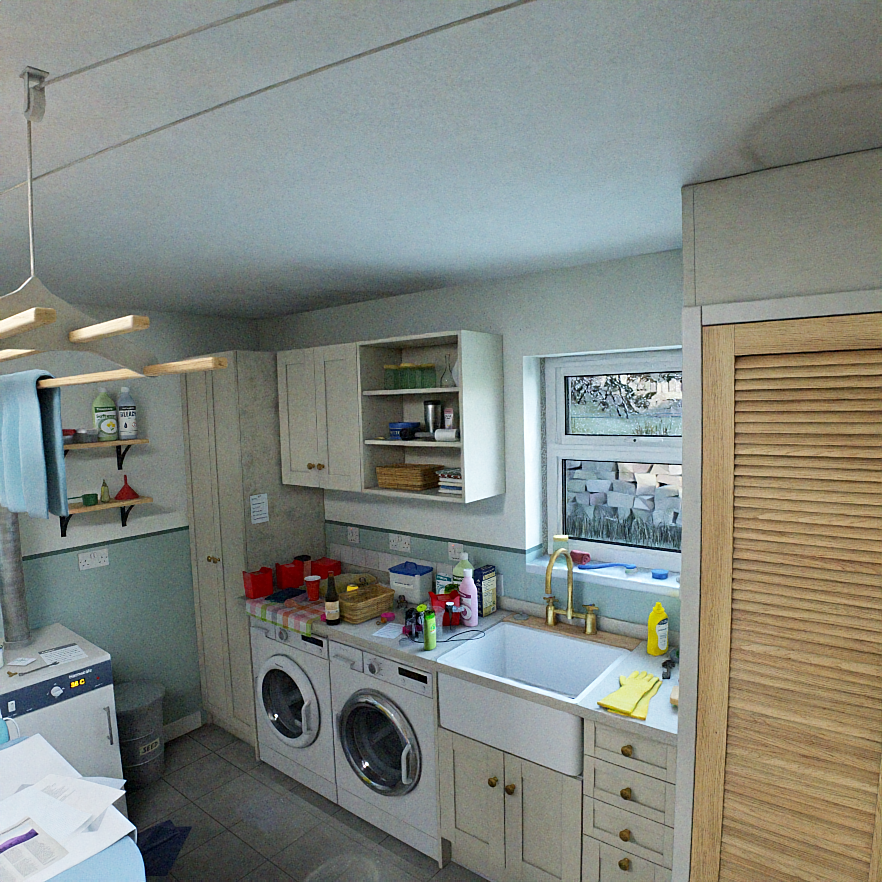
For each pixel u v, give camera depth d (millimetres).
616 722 1762
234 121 1075
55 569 2810
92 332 888
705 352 1462
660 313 2200
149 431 3172
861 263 1259
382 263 2274
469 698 2129
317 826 2572
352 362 2777
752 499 1429
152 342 3172
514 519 2663
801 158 1296
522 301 2555
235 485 3026
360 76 940
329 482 2938
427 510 2972
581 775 1919
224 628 3203
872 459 1270
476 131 1156
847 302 1266
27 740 1707
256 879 2262
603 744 1844
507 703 2027
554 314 2468
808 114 1081
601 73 945
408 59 895
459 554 2857
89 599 2938
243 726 3172
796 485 1360
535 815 2021
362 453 2780
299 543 3309
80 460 2896
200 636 3373
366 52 834
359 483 2808
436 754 2276
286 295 2878
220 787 2851
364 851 2415
